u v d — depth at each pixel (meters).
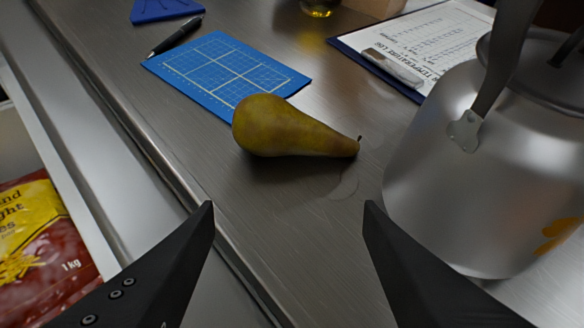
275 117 0.296
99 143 0.316
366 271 0.266
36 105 0.349
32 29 0.442
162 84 0.408
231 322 0.220
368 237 0.144
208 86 0.406
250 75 0.427
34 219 0.626
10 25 0.445
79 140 0.317
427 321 0.083
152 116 0.369
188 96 0.393
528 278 0.272
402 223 0.265
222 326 0.218
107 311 0.080
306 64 0.460
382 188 0.295
